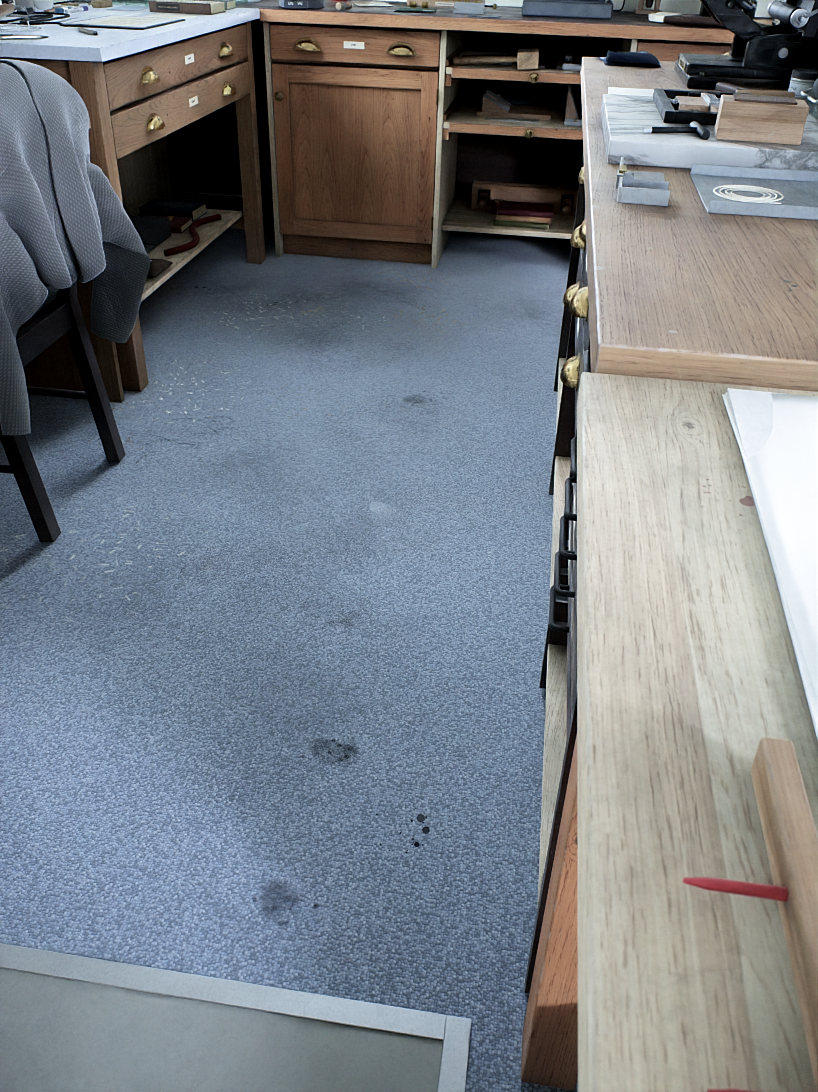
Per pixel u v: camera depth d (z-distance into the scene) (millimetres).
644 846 337
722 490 555
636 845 337
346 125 3438
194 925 1251
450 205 3964
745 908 317
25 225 1671
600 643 432
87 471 2262
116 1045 1115
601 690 406
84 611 1808
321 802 1432
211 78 2925
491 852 1364
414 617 1822
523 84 3813
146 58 2453
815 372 681
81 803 1417
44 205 1673
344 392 2685
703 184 1138
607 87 1835
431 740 1548
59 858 1334
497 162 3996
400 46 3243
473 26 3154
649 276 832
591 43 3695
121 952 1216
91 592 1859
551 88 3806
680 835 342
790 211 1015
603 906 316
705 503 542
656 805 353
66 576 1901
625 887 322
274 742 1534
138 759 1495
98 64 2202
